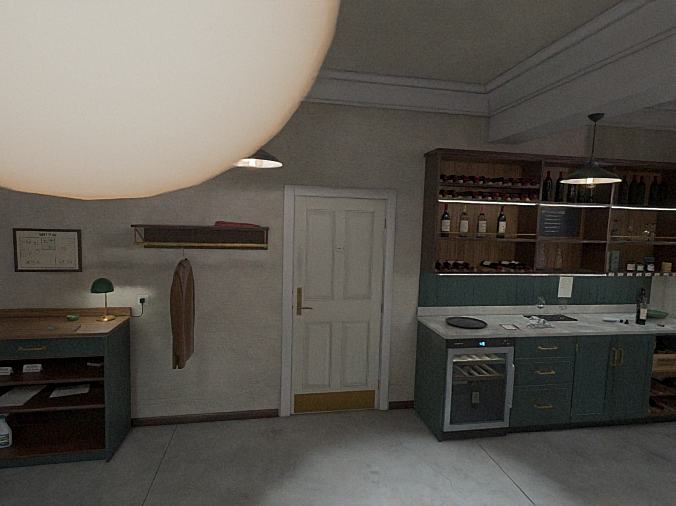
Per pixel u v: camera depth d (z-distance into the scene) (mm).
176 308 2742
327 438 3176
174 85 143
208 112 162
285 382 3468
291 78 189
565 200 3814
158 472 2712
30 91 126
